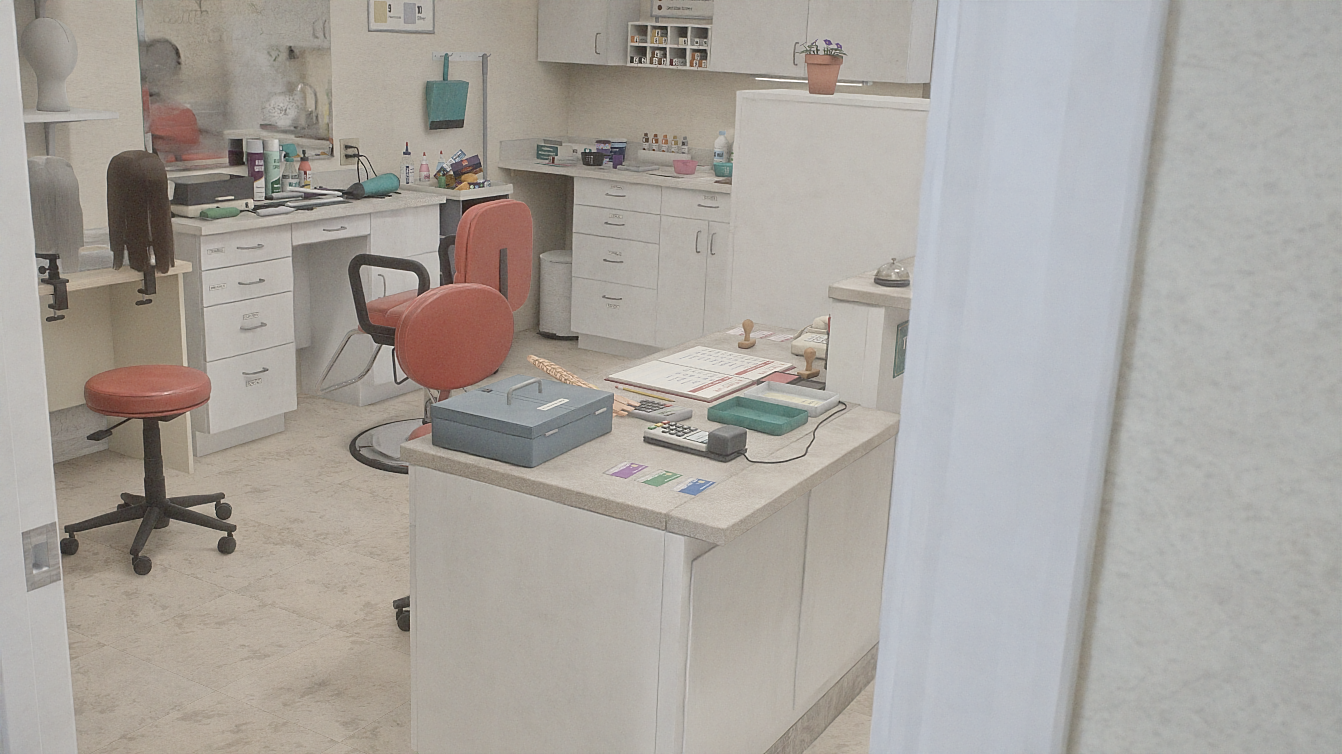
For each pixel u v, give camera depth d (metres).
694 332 6.133
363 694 3.133
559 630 2.469
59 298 3.932
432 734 2.711
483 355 3.558
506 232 4.648
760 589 2.586
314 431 5.092
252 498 4.363
